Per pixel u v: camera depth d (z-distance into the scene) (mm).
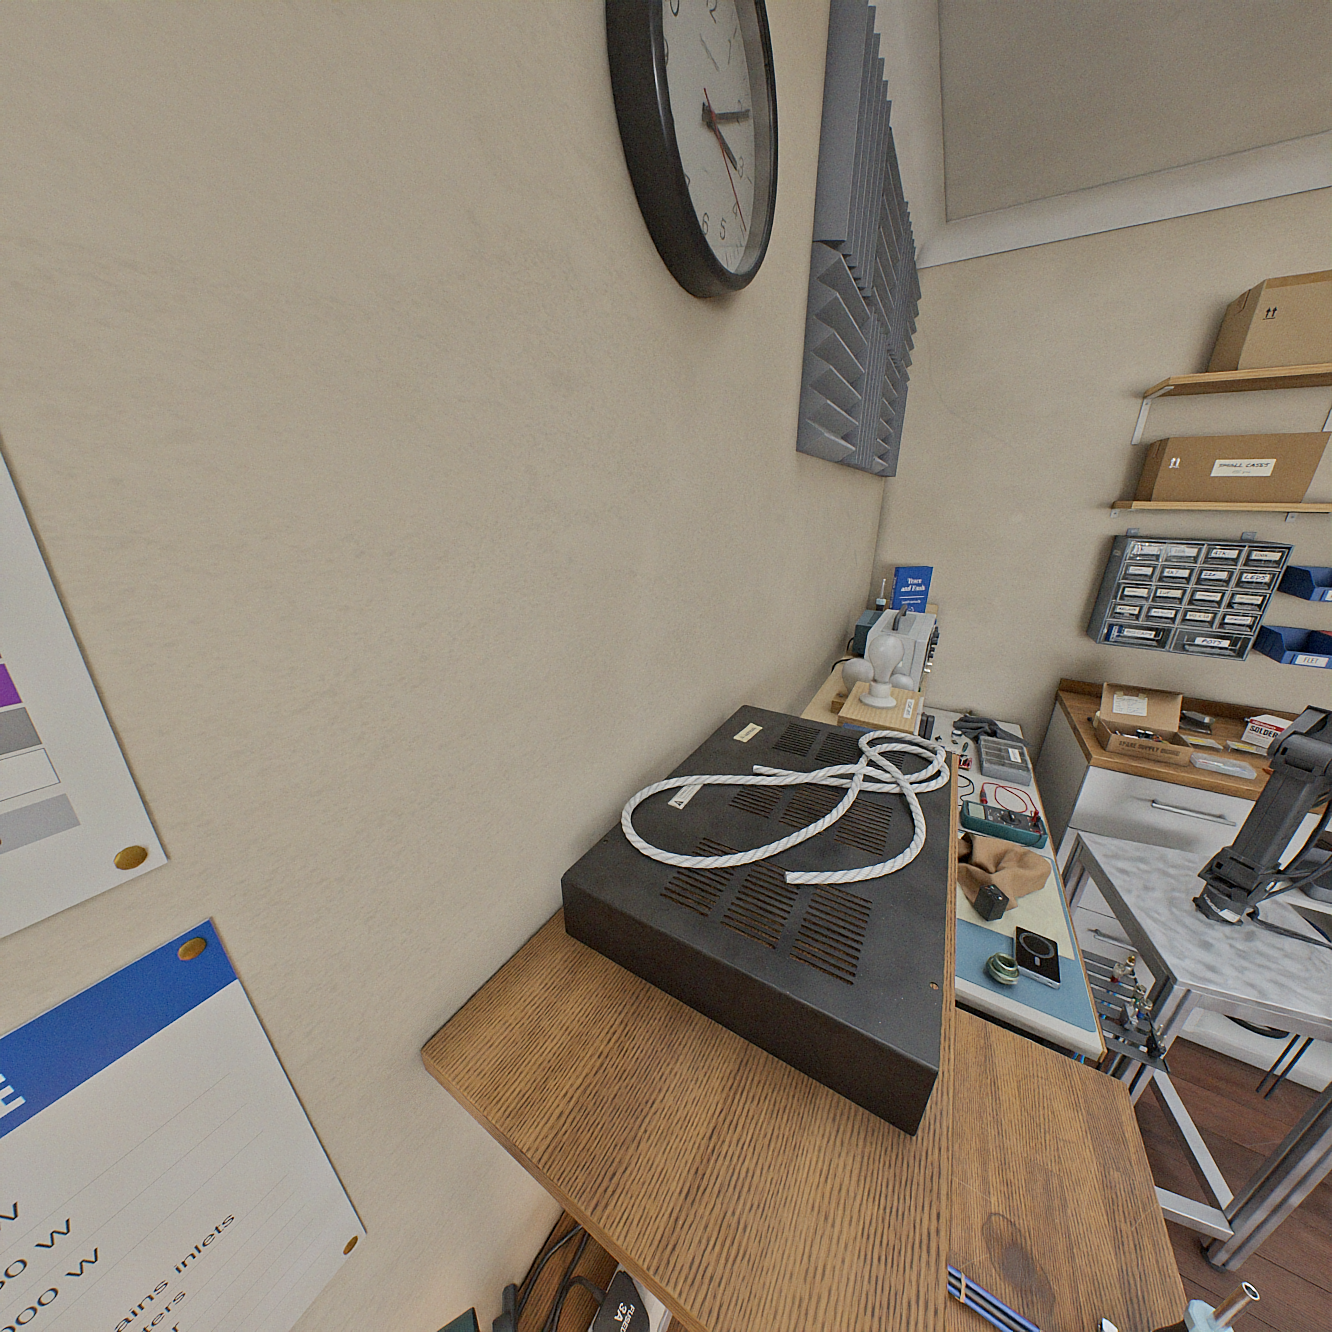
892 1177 254
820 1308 211
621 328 369
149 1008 190
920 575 1691
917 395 1667
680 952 335
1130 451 1415
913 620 1201
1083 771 1297
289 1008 241
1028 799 1329
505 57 248
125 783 173
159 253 157
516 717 349
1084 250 1343
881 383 1159
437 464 261
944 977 365
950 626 1824
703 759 564
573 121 293
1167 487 1268
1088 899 1353
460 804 318
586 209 316
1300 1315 882
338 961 261
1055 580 1607
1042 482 1551
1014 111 1001
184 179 159
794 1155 264
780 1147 268
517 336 289
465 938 342
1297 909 1373
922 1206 242
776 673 931
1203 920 908
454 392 261
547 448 327
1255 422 1263
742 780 509
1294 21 787
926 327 1596
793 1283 218
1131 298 1321
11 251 132
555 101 279
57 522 149
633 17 288
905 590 1697
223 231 170
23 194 132
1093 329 1382
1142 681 1554
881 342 1060
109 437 156
